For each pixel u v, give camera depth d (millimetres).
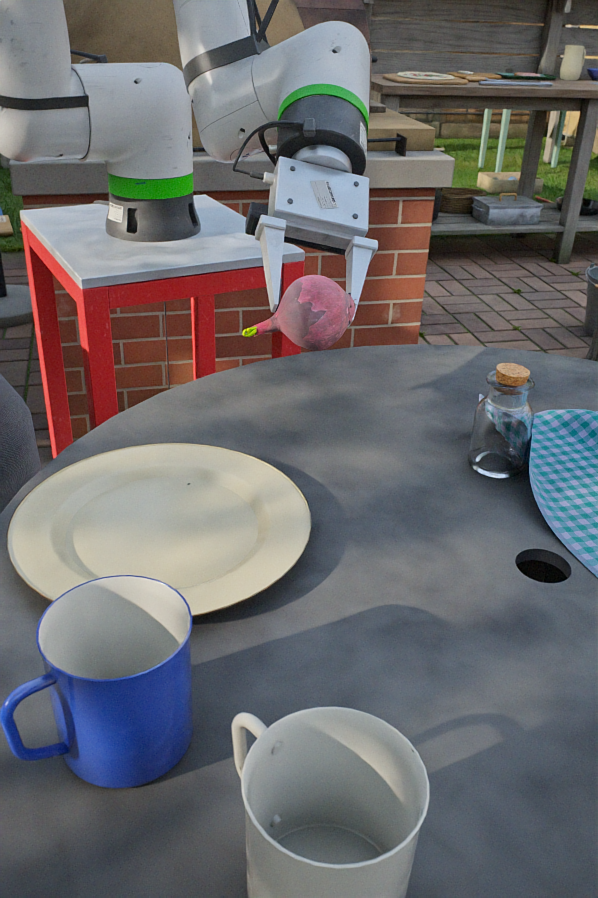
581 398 901
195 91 971
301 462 758
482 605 591
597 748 481
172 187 1238
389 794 393
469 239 4645
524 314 3595
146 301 1159
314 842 418
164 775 454
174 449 741
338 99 856
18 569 583
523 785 456
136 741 425
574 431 819
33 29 1024
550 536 669
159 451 737
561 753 477
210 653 538
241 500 689
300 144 854
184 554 622
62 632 455
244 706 500
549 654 549
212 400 862
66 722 424
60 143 1131
